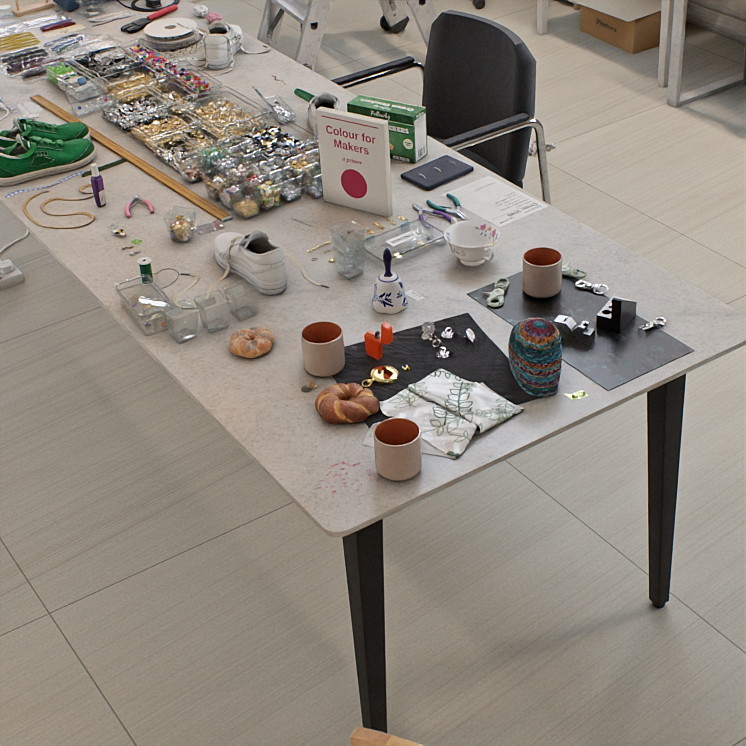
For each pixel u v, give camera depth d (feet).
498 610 10.076
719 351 8.338
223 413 8.103
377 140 9.702
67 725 9.399
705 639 9.716
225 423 8.018
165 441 12.045
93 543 10.965
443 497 11.186
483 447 7.685
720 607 9.969
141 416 12.380
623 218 14.940
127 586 10.523
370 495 7.392
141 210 10.353
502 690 9.432
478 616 10.036
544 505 11.029
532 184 15.741
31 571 10.730
